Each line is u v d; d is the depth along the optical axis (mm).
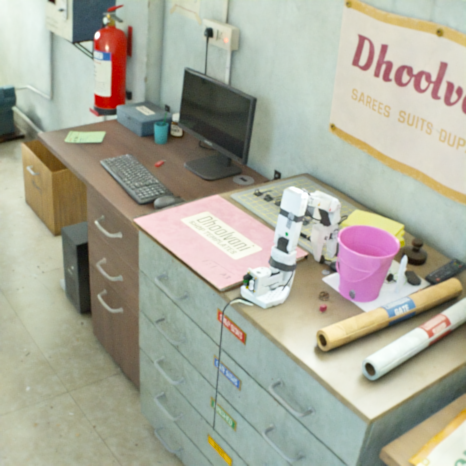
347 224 1851
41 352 2621
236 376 1659
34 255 3232
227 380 1704
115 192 2245
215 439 1848
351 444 1342
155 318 1967
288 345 1449
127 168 2364
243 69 2416
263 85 2346
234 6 2365
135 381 2456
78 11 2933
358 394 1325
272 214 1955
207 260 1686
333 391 1342
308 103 2180
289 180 2165
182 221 1848
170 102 2892
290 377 1467
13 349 2615
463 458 1279
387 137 1911
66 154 2486
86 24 2989
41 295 2953
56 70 3902
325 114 2128
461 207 1773
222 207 1937
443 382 1420
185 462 2068
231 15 2393
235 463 1787
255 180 2410
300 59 2156
